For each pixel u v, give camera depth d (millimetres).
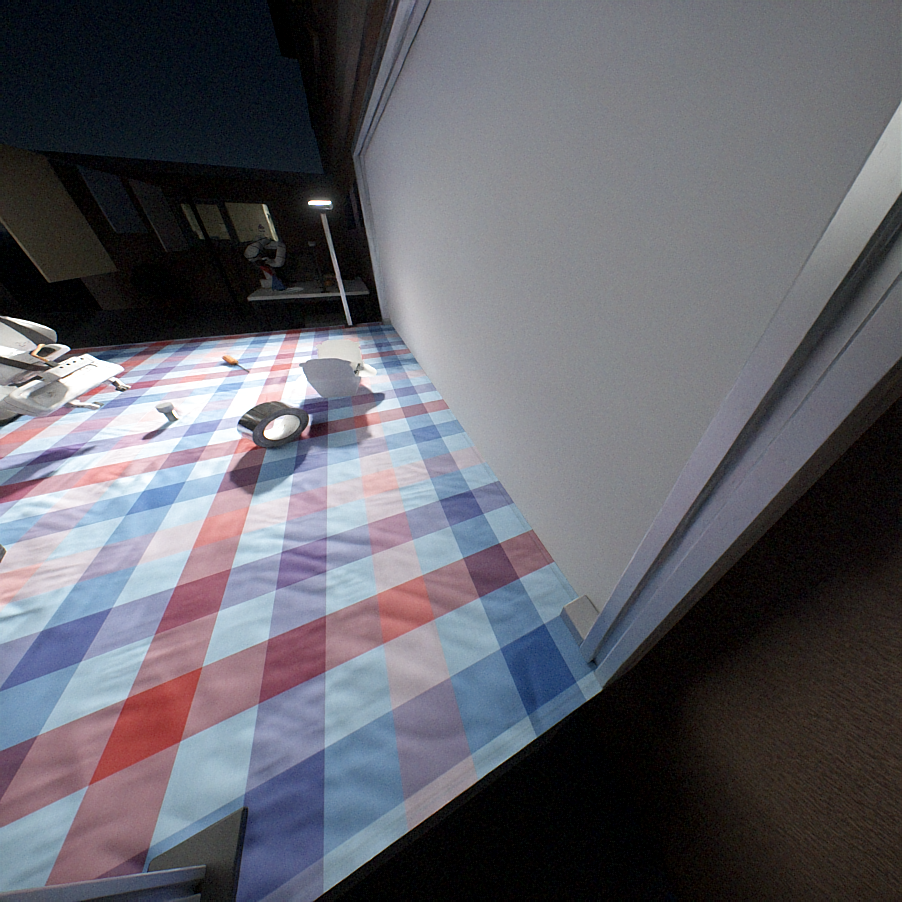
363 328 1601
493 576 442
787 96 137
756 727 332
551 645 369
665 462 241
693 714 413
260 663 349
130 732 299
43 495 564
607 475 308
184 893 215
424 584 431
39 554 462
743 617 318
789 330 123
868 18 114
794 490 155
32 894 140
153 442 711
